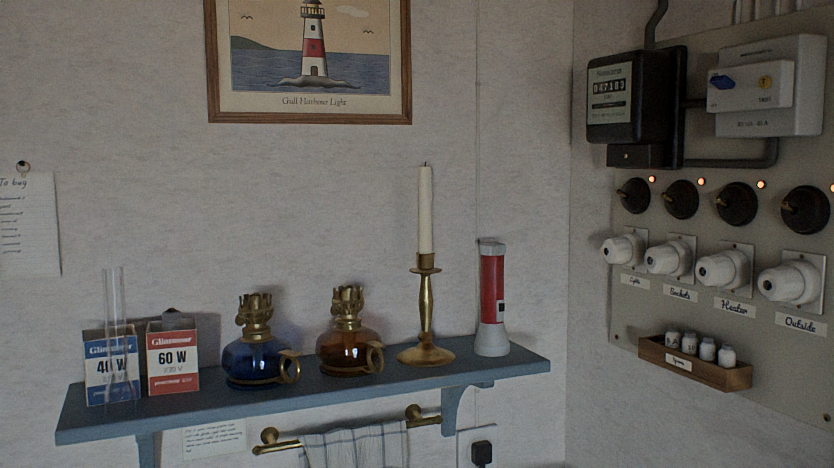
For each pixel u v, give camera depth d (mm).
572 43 1267
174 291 1040
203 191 1040
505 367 1057
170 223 1027
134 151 997
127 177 997
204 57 1021
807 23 800
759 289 811
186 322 1007
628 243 1070
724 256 893
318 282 1126
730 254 895
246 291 1082
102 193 987
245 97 1038
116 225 998
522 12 1217
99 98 973
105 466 1028
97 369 901
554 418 1336
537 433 1325
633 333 1114
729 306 927
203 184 1039
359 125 1123
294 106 1068
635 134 965
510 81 1223
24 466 985
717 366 894
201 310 1058
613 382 1202
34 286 966
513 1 1208
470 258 1228
